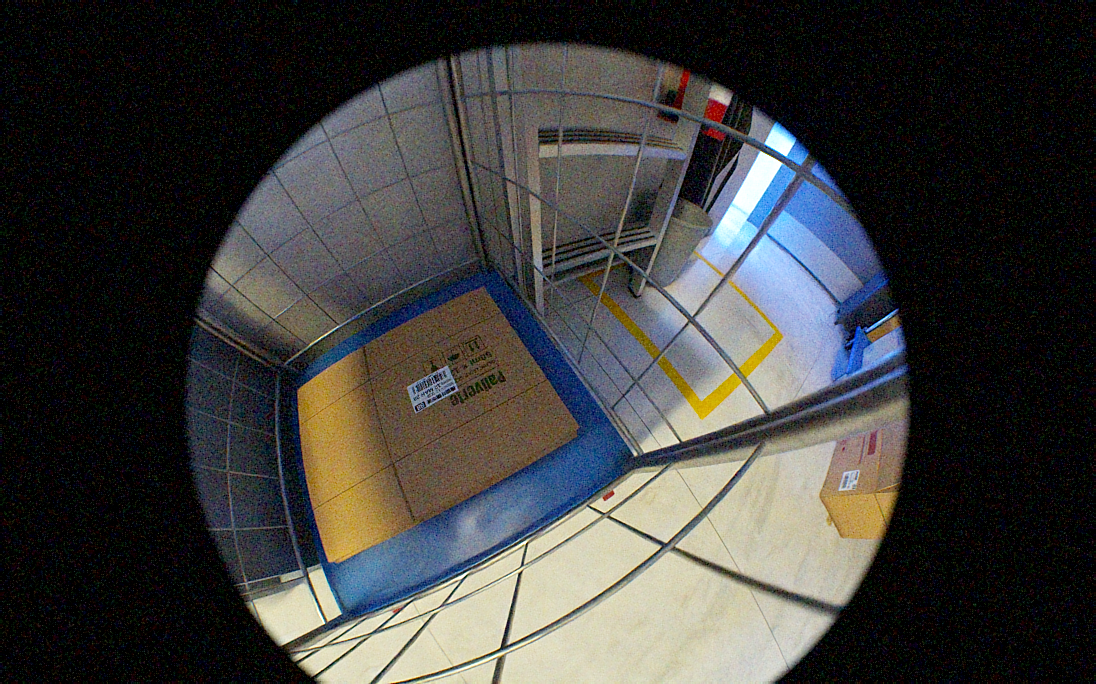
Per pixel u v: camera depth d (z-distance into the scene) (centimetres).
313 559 30.6
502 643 8.4
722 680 31.2
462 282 55.9
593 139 26.3
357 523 30.2
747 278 91.0
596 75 23.5
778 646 32.7
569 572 46.1
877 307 56.0
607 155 44.5
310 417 36.6
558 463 39.4
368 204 30.6
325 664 28.8
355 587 28.8
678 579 44.8
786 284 94.8
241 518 19.9
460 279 60.4
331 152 18.6
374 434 36.1
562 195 51.7
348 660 31.3
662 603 42.6
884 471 30.1
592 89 26.6
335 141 17.4
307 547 30.9
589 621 41.4
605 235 51.7
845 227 64.9
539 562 46.9
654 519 50.8
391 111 18.4
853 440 49.7
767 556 45.2
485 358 42.3
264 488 27.7
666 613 41.5
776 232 111.7
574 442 40.8
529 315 51.6
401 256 44.6
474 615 41.3
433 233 44.4
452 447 35.9
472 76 18.5
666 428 59.7
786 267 103.9
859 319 69.2
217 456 19.5
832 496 45.3
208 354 21.3
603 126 36.2
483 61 16.4
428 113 21.8
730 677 31.2
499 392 39.8
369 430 36.4
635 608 42.5
